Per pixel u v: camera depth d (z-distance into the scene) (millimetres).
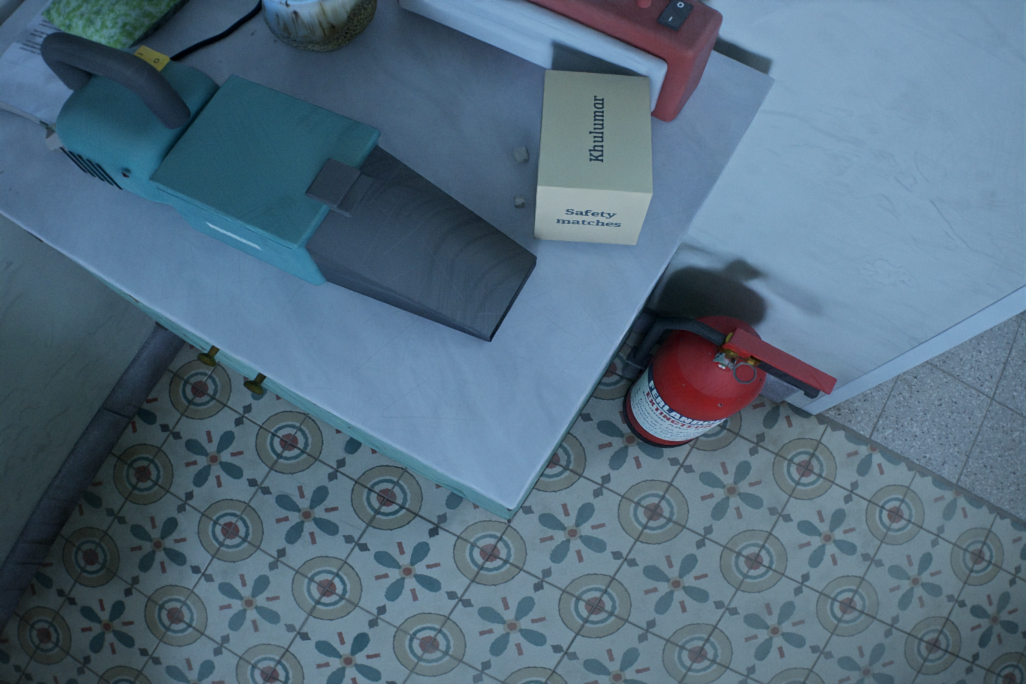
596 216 567
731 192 924
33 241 963
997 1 479
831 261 946
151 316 1225
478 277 572
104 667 1313
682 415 1161
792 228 926
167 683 1311
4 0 696
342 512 1412
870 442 1464
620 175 538
